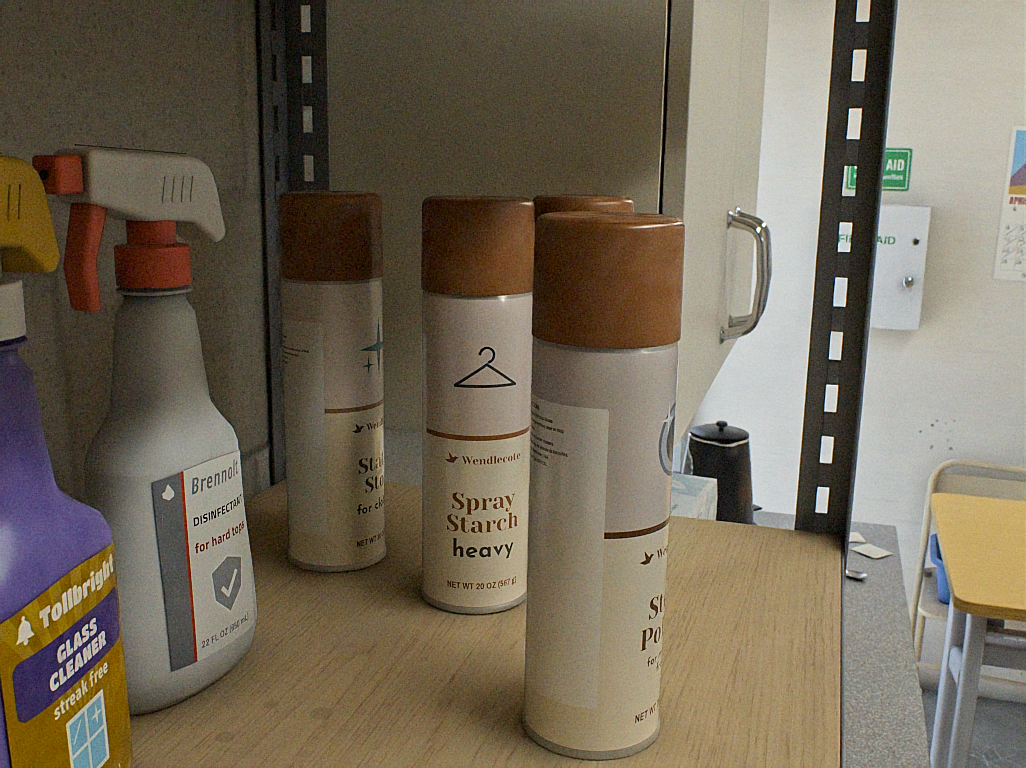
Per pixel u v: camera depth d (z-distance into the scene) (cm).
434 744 46.8
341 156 86.9
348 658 54.7
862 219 69.6
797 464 327.2
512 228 56.0
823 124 304.4
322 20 78.4
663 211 79.9
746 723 49.0
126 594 46.6
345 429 64.1
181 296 47.8
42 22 56.0
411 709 49.8
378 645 56.2
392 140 85.3
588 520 43.5
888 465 318.7
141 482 46.1
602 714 45.4
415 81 83.6
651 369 42.5
